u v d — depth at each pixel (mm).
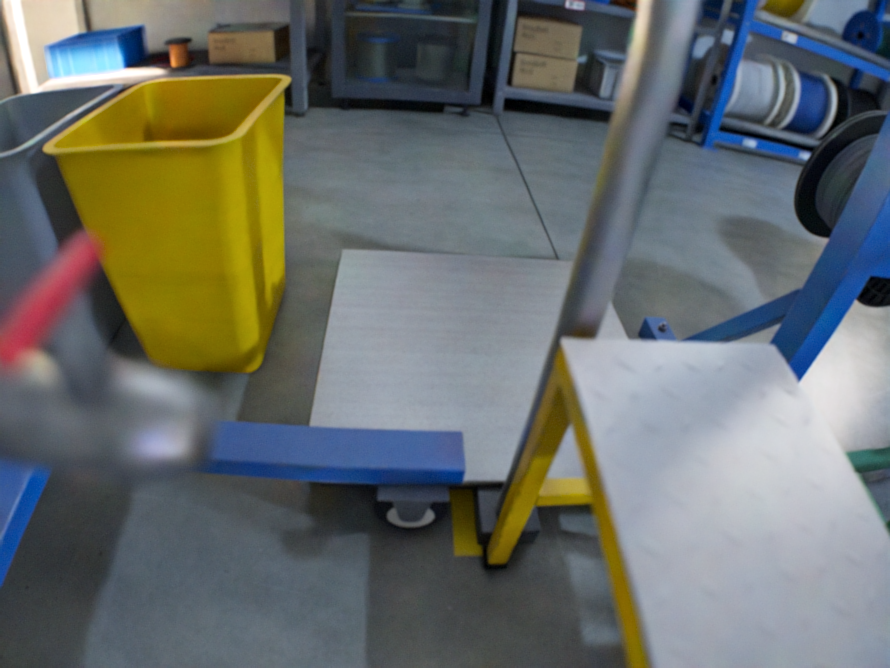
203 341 798
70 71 1823
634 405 342
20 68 1630
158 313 750
